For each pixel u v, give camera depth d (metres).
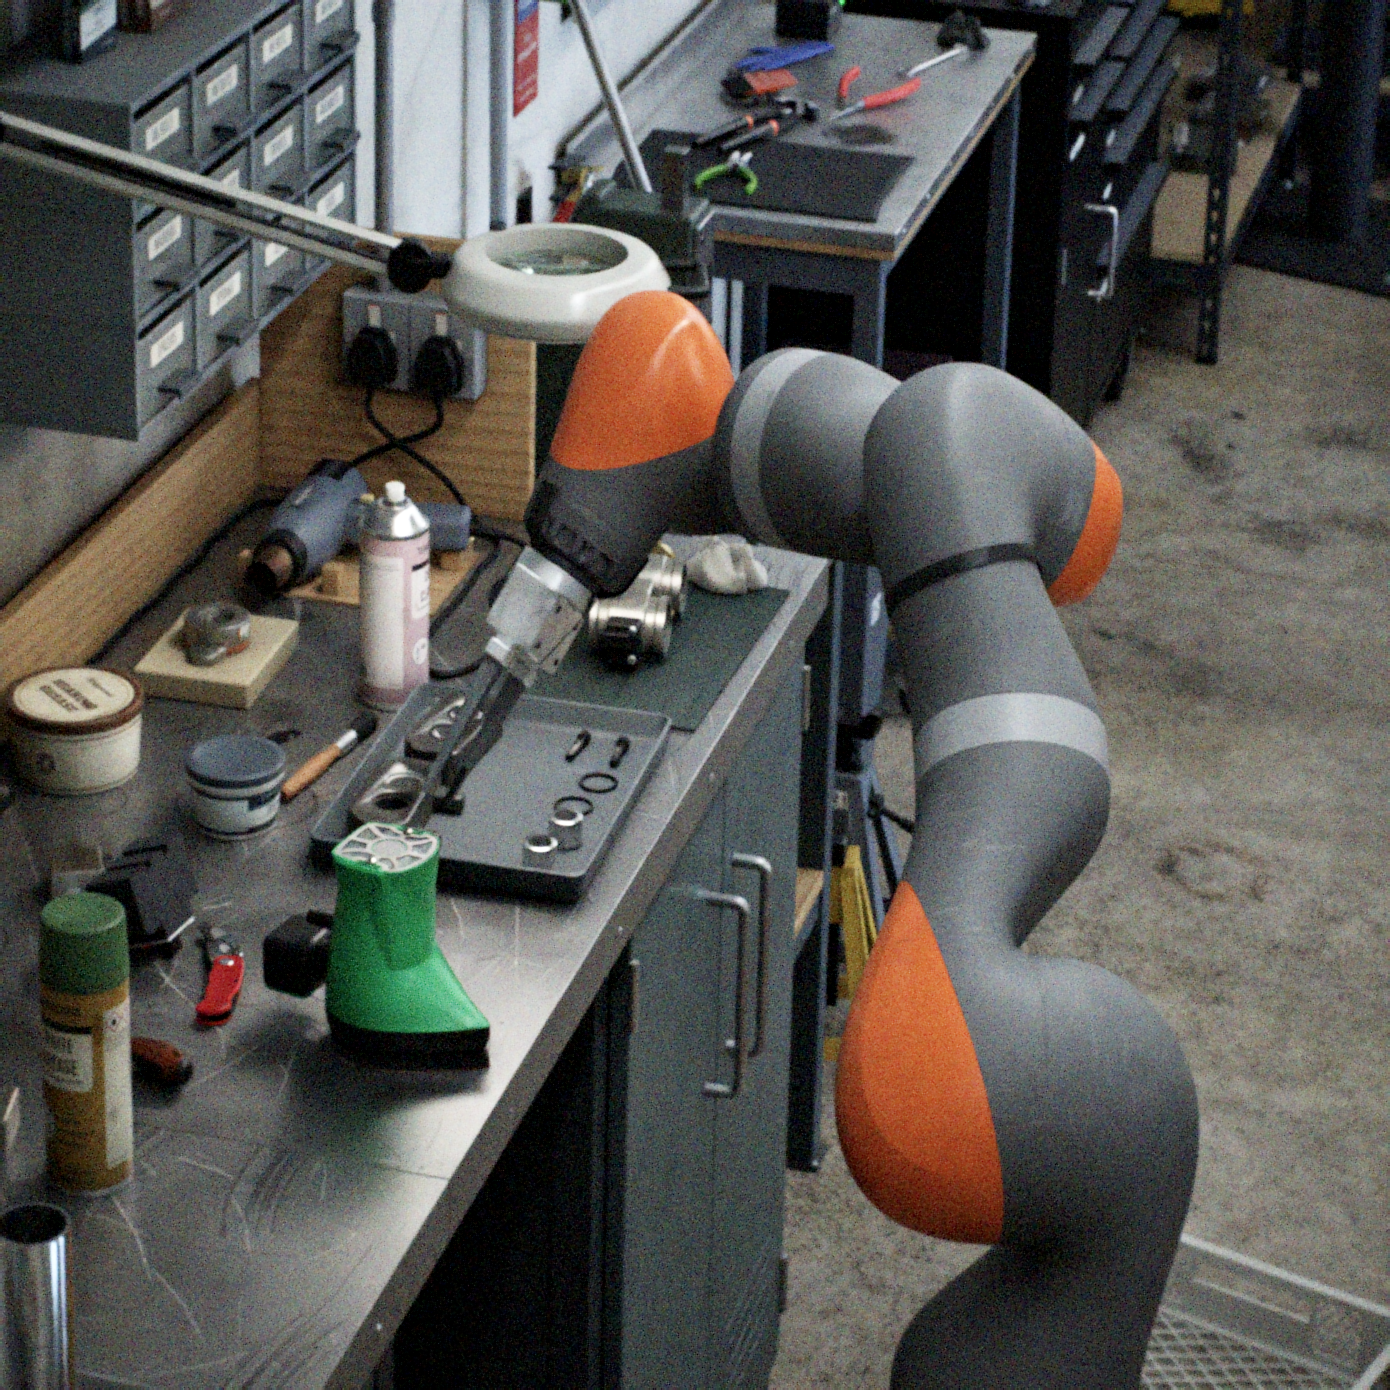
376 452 4.150
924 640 2.778
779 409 2.975
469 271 3.365
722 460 3.016
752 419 2.992
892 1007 2.648
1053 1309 2.674
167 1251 2.924
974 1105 2.605
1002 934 2.671
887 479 2.803
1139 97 7.025
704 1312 4.000
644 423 3.123
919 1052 2.624
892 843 5.367
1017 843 2.697
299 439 4.234
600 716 3.719
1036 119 6.250
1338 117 8.142
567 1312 3.631
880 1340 4.605
